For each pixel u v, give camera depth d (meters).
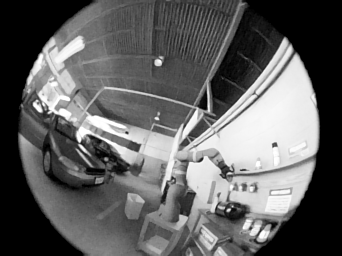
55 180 0.532
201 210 0.677
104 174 1.777
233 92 3.991
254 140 0.723
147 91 6.013
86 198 0.909
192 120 2.704
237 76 3.061
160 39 2.563
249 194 0.500
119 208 1.262
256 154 0.639
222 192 0.929
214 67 2.787
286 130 0.292
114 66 4.221
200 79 4.097
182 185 0.835
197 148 2.649
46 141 0.577
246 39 1.219
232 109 1.075
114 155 4.557
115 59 3.699
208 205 1.047
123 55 3.467
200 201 1.323
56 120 1.050
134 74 4.737
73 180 0.728
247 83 3.061
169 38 2.486
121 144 7.719
